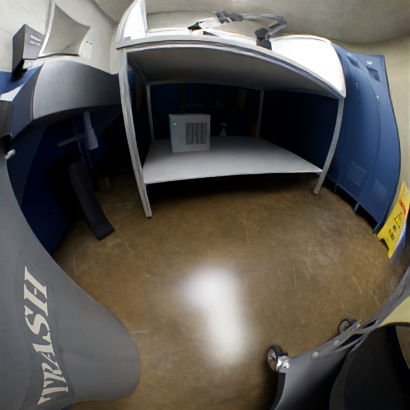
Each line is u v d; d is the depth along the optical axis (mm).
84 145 1037
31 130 236
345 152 887
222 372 291
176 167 887
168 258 652
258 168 892
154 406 141
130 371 225
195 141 1108
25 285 78
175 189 1120
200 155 1065
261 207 944
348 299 392
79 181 547
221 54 499
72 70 231
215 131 2168
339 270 529
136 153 610
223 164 925
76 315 168
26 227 141
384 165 469
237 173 825
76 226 795
